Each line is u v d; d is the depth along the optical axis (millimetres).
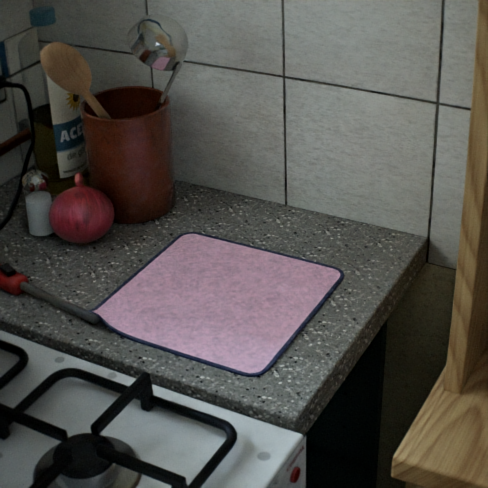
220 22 1157
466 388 970
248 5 1126
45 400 920
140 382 878
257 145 1221
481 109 799
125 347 983
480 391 964
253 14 1129
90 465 804
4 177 1319
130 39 1083
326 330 1000
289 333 993
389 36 1057
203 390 923
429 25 1027
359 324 1007
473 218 855
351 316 1020
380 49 1071
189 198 1266
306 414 903
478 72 783
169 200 1219
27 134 1295
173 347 977
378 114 1114
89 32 1264
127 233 1189
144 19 1082
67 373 935
